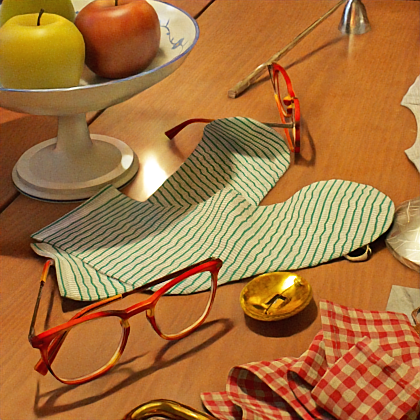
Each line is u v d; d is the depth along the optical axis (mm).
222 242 728
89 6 813
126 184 831
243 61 1083
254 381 593
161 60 836
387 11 1227
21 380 608
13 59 745
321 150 885
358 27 1154
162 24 878
